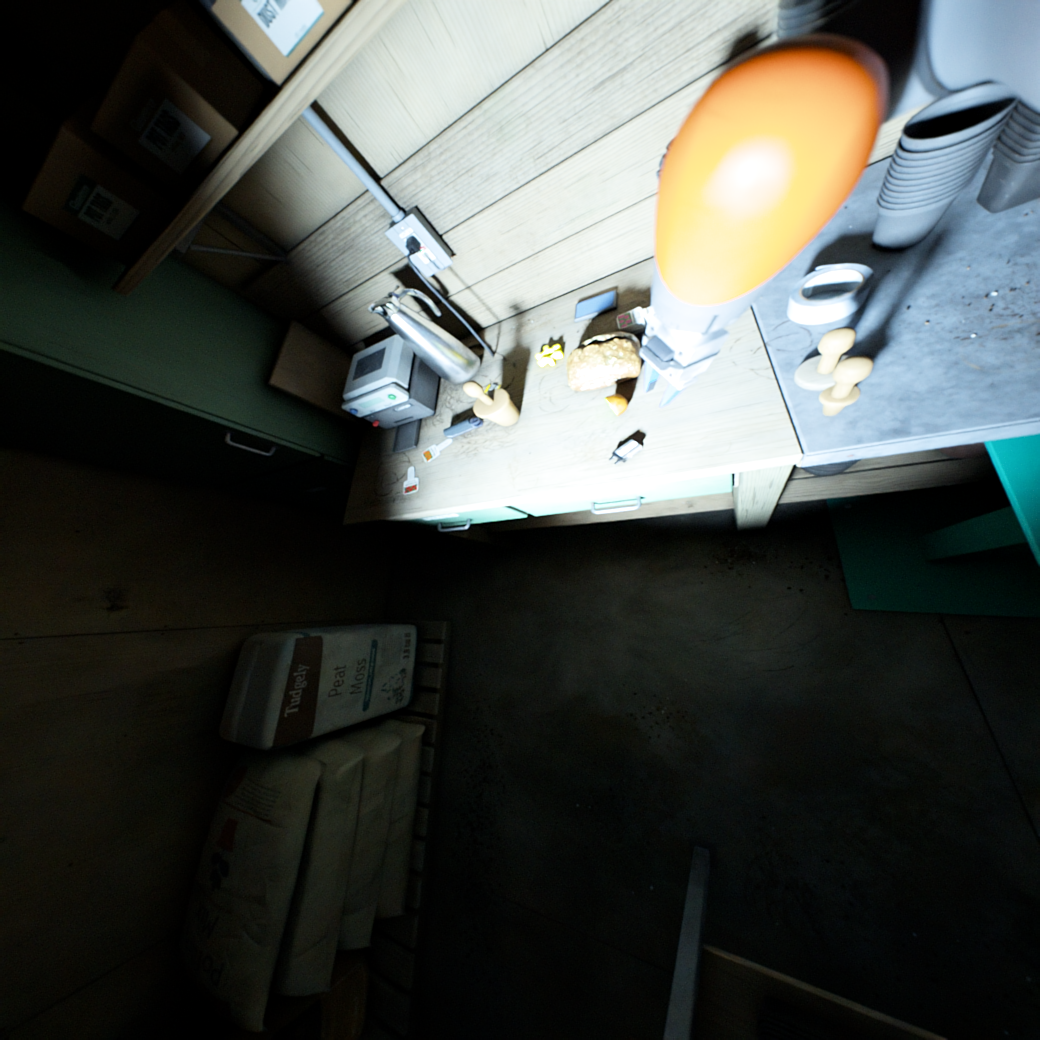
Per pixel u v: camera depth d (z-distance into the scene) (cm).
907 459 98.0
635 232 80.4
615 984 105.0
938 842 87.4
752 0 49.3
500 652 160.2
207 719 128.9
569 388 83.6
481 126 62.3
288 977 98.2
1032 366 46.8
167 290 84.1
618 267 88.9
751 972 74.7
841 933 89.3
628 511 130.6
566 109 60.2
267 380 96.0
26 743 96.4
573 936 113.3
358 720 136.6
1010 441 57.1
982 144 45.3
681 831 110.2
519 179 70.2
